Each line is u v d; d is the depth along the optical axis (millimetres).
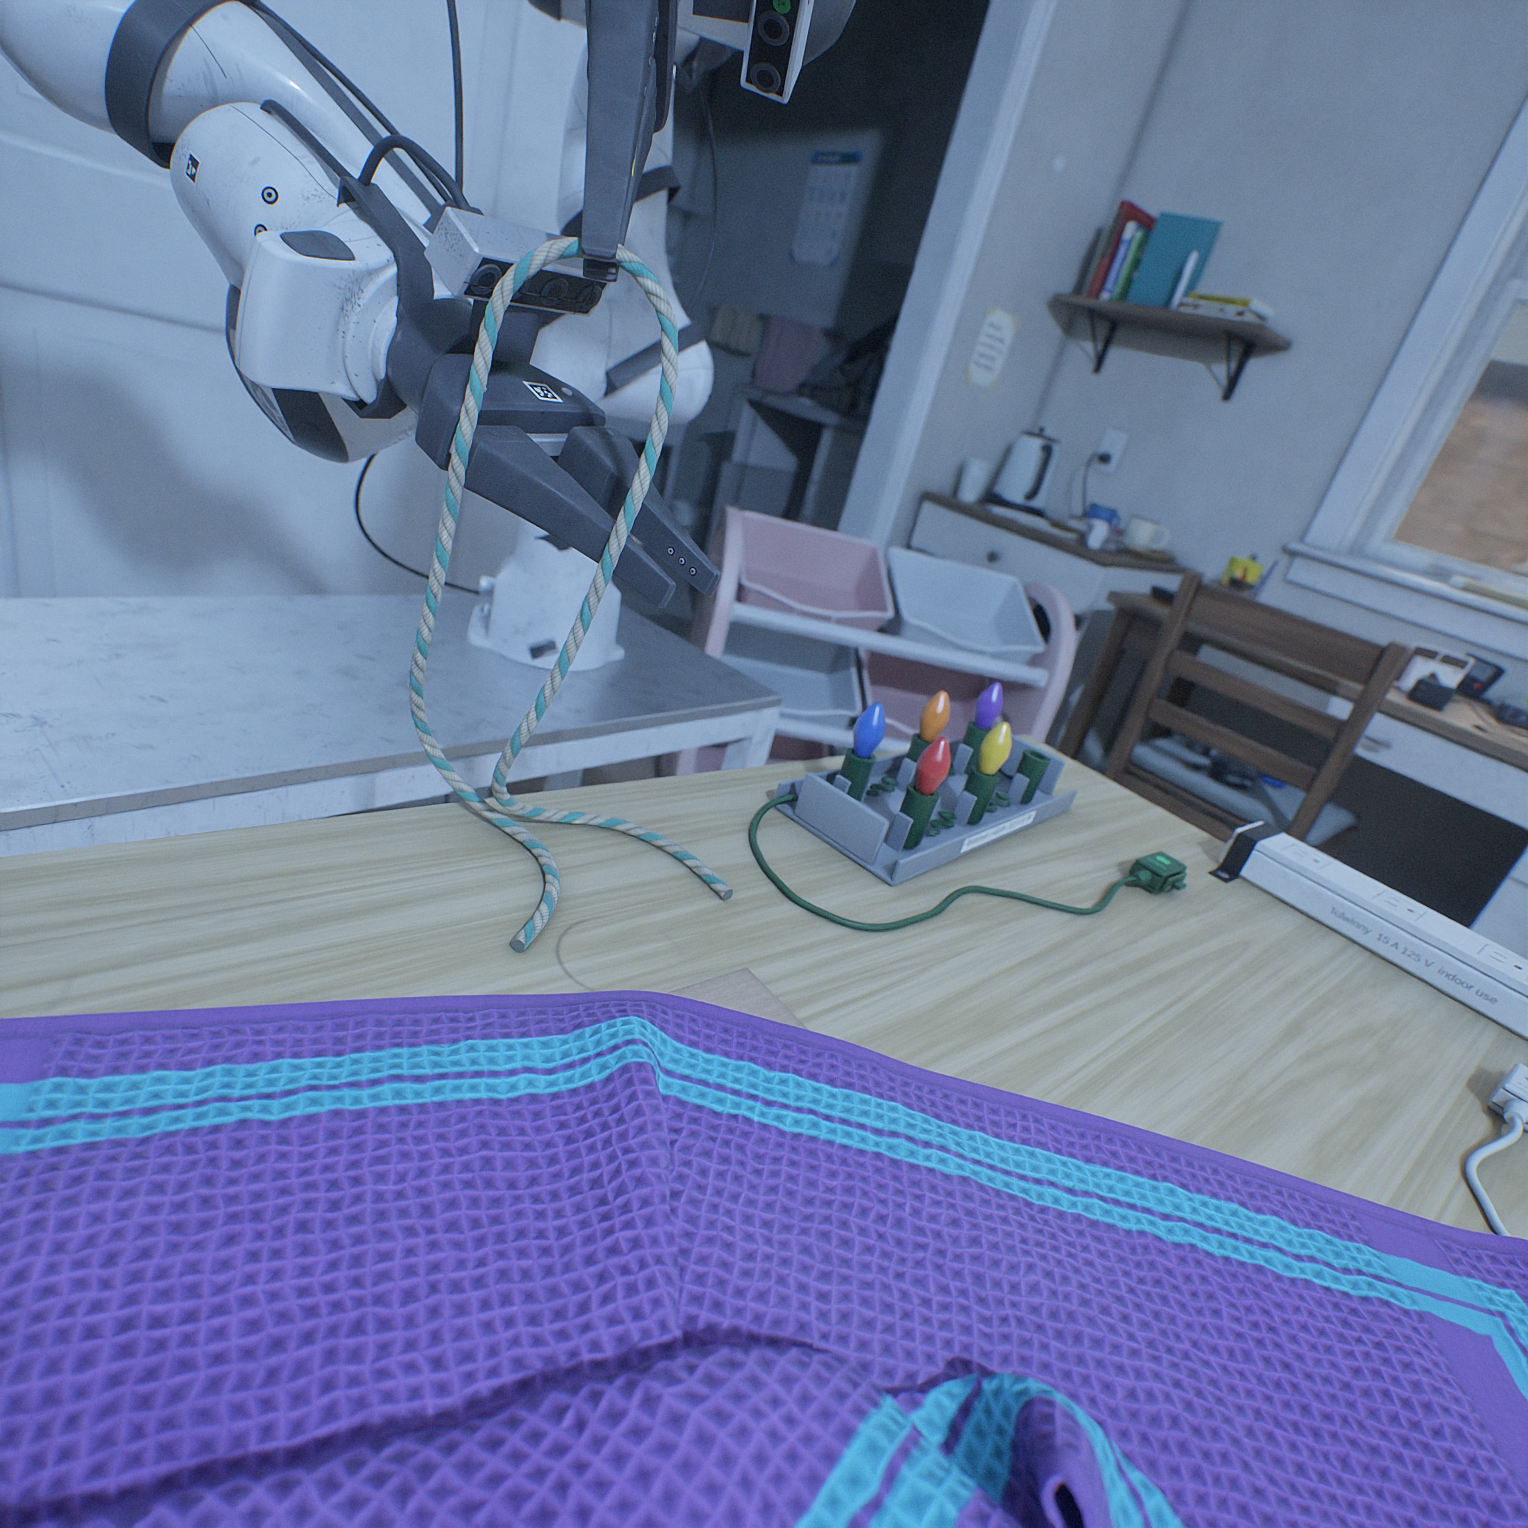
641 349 905
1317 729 1583
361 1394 232
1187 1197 377
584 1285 270
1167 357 2447
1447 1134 470
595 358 891
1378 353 2087
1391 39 2017
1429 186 1989
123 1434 212
